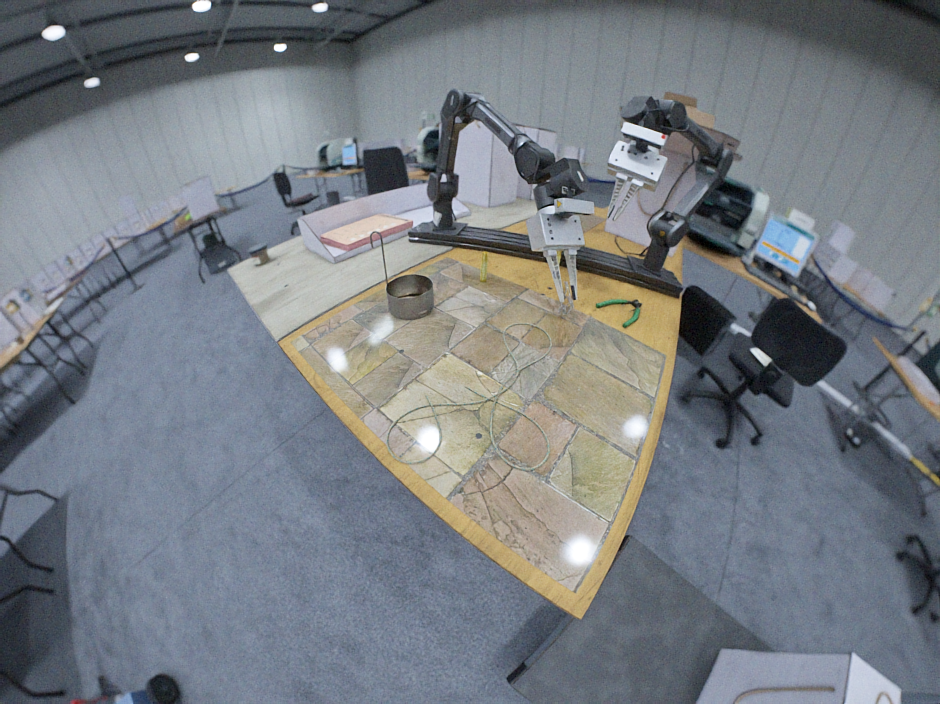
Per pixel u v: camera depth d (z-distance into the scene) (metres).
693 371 1.454
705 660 0.344
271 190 8.118
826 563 0.460
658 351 0.486
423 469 0.330
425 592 0.739
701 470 0.983
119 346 1.670
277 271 0.752
